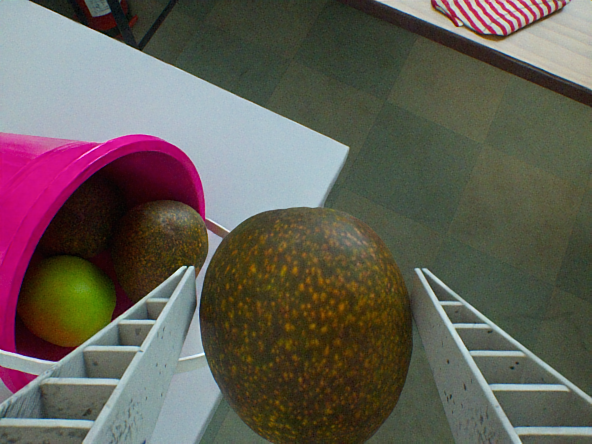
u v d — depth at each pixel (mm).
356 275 147
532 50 657
